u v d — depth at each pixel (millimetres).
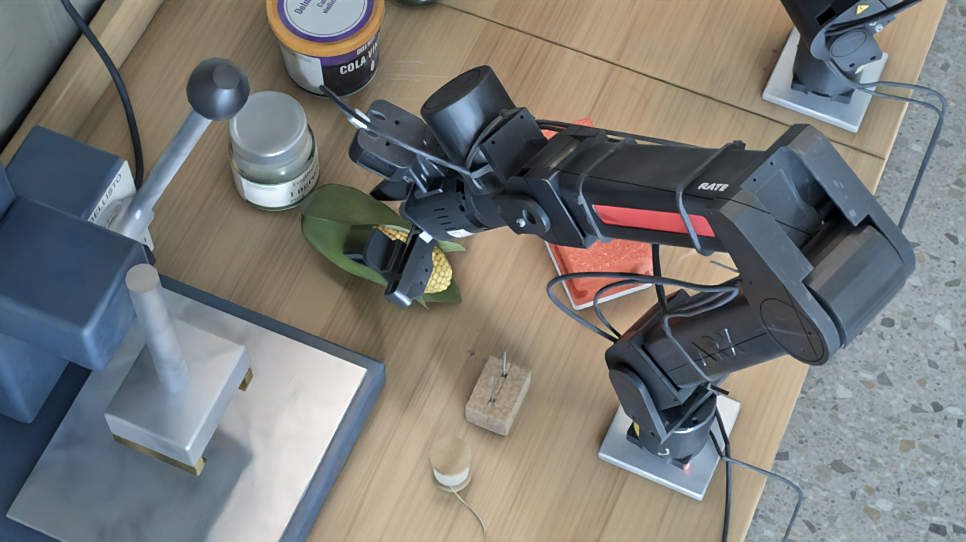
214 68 1033
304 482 1353
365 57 1540
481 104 1272
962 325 2459
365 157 1324
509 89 1580
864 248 1055
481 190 1302
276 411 1383
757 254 1033
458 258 1493
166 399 1267
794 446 2368
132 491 1350
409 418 1420
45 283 1183
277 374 1399
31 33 1480
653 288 1479
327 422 1378
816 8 1455
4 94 1473
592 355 1448
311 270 1488
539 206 1236
